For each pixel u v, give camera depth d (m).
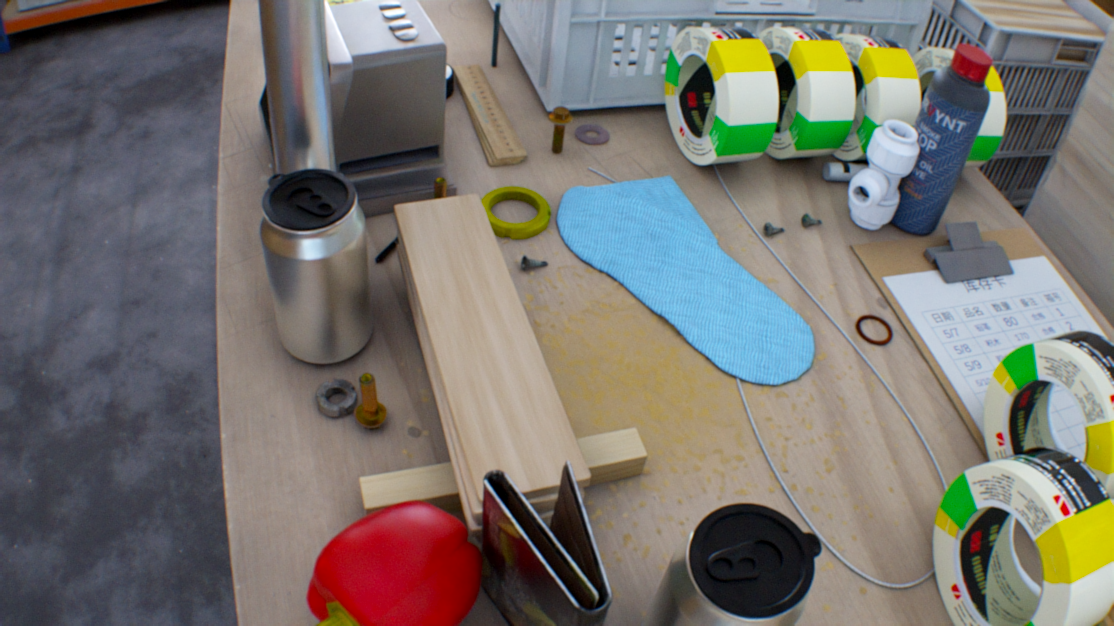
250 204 0.663
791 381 0.587
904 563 0.487
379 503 0.462
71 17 2.367
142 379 1.491
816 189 0.756
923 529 0.506
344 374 0.551
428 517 0.410
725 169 0.760
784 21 0.788
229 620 1.186
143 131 2.053
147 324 1.589
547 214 0.674
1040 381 0.515
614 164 0.746
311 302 0.504
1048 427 0.534
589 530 0.368
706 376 0.583
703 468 0.528
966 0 1.231
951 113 0.633
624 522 0.495
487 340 0.496
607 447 0.506
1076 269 0.994
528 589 0.385
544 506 0.439
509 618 0.434
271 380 0.541
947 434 0.565
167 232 1.785
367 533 0.395
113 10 2.415
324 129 0.510
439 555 0.396
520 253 0.652
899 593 0.472
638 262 0.649
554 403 0.469
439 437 0.525
